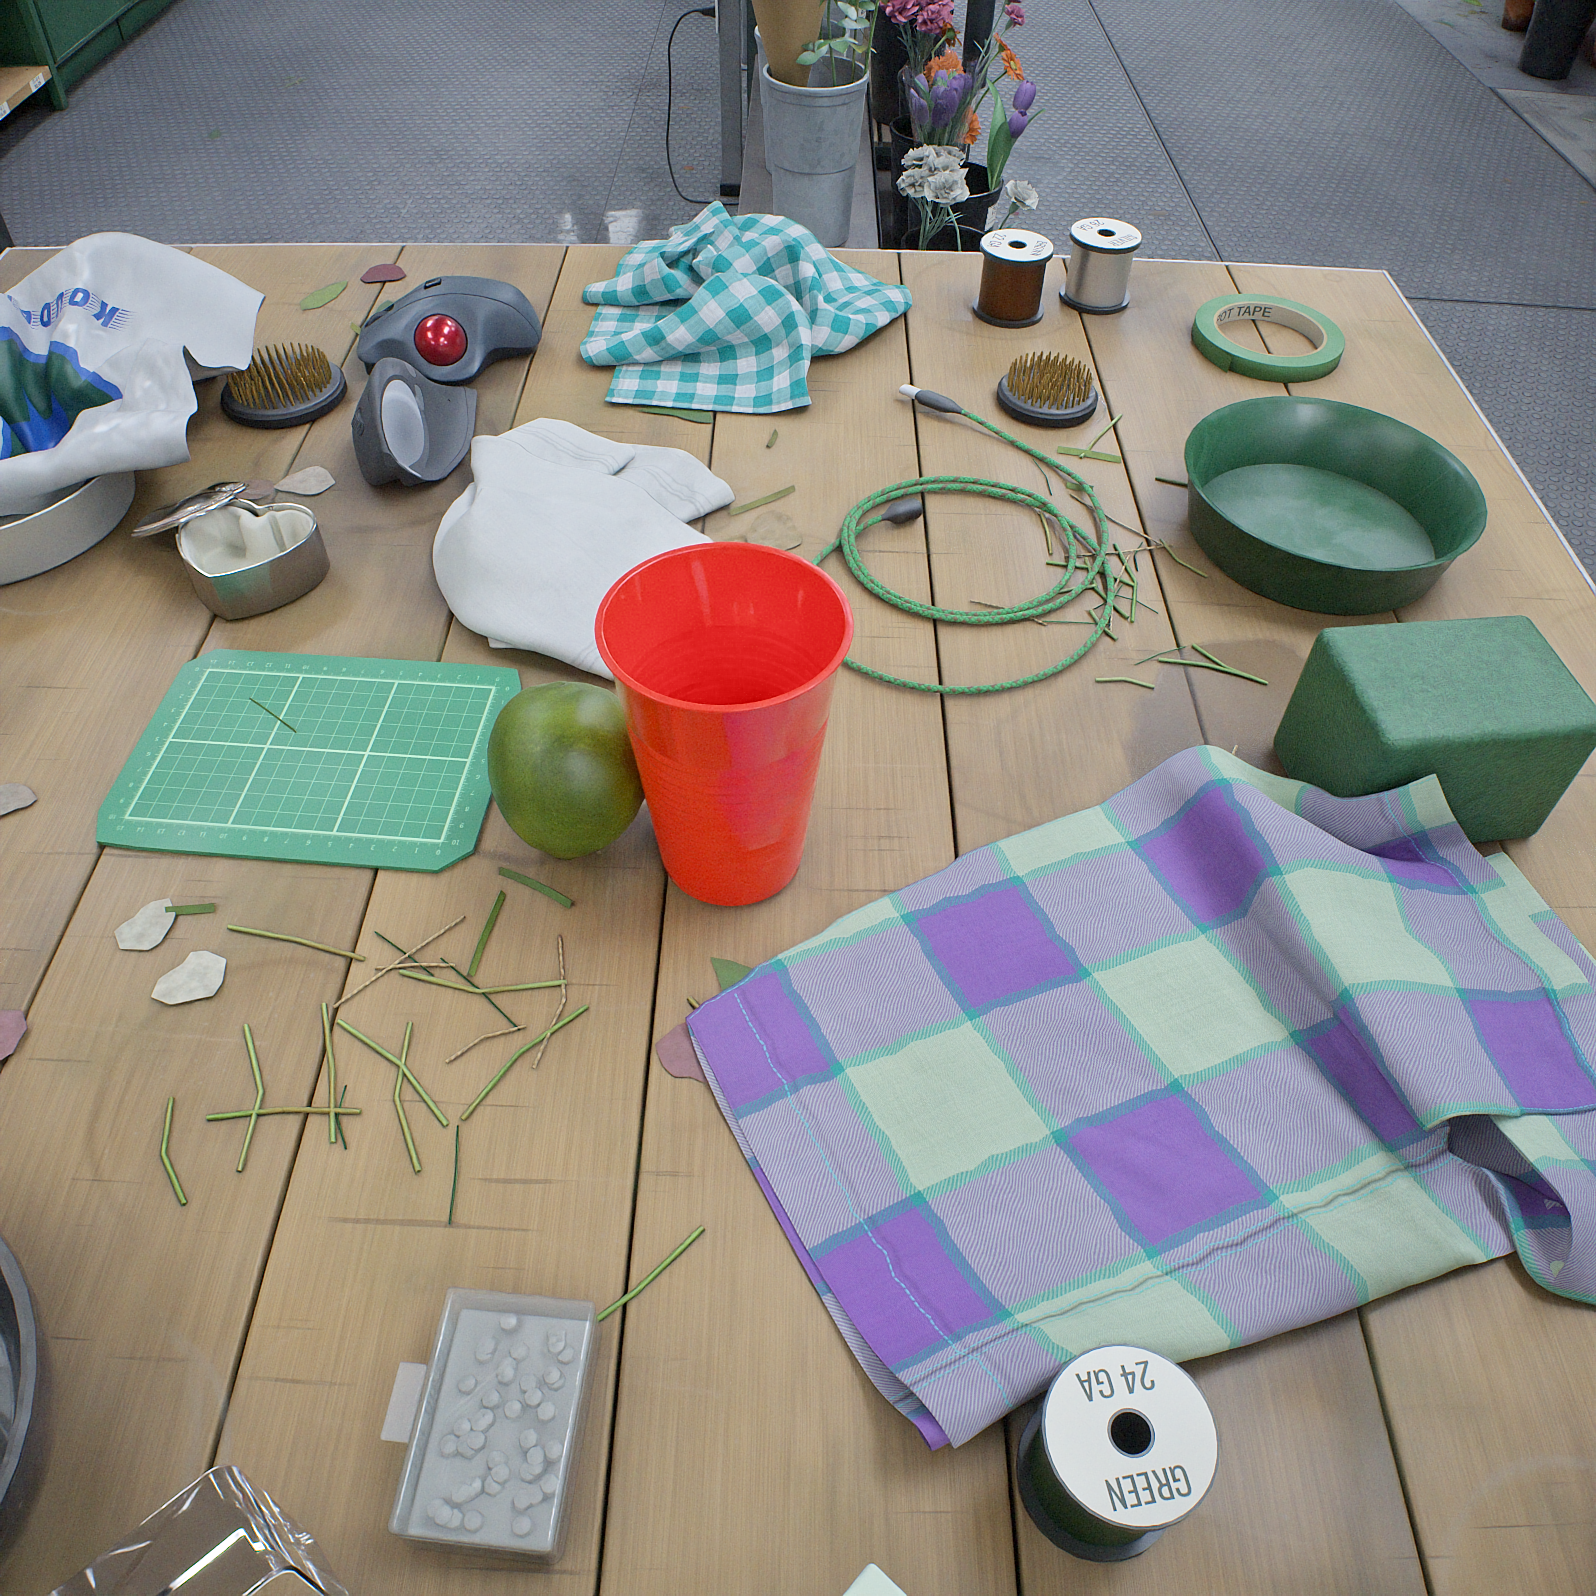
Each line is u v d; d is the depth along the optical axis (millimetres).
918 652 651
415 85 3666
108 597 671
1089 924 533
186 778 580
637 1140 469
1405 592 664
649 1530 379
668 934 530
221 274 776
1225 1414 404
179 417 659
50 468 645
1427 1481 390
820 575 477
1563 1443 397
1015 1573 374
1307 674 566
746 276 813
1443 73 3969
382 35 3985
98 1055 485
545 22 4077
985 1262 432
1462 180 3352
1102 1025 497
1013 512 735
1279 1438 399
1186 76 3833
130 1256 432
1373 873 519
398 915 533
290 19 4108
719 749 449
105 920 528
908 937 526
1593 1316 426
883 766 597
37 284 751
